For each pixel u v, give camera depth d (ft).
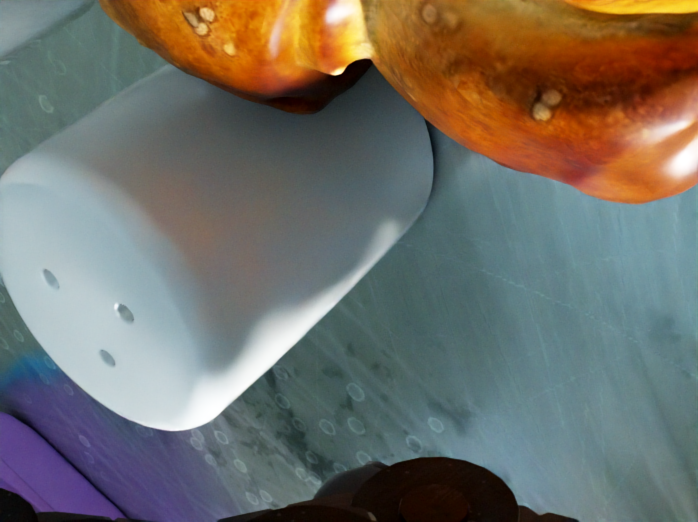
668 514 0.795
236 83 0.547
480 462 0.892
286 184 0.640
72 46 0.919
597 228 0.698
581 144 0.452
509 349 0.804
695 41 0.437
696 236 0.656
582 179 0.493
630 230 0.684
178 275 0.588
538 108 0.449
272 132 0.647
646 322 0.714
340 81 0.590
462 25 0.463
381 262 0.835
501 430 0.856
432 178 0.751
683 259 0.671
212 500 1.199
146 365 0.644
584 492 0.837
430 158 0.740
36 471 1.348
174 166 0.609
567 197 0.700
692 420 0.734
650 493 0.795
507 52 0.454
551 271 0.740
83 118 0.654
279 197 0.635
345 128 0.678
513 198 0.727
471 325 0.814
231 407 1.072
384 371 0.903
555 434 0.822
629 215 0.678
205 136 0.628
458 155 0.735
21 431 1.371
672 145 0.454
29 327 0.711
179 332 0.605
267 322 0.634
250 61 0.519
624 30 0.445
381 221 0.707
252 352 0.633
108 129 0.626
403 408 0.914
